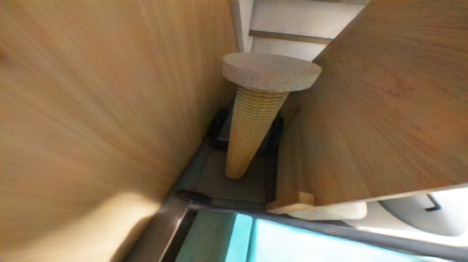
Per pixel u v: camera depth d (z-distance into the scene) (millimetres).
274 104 235
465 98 144
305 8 708
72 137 195
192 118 561
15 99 139
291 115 727
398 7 275
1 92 130
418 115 180
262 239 158
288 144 667
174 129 454
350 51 396
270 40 1029
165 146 435
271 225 170
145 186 402
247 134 311
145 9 235
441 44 181
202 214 301
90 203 254
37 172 172
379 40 296
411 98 195
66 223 225
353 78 340
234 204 569
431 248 166
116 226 340
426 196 388
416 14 231
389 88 234
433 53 187
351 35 421
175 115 433
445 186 137
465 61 153
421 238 526
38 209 185
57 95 167
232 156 436
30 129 155
